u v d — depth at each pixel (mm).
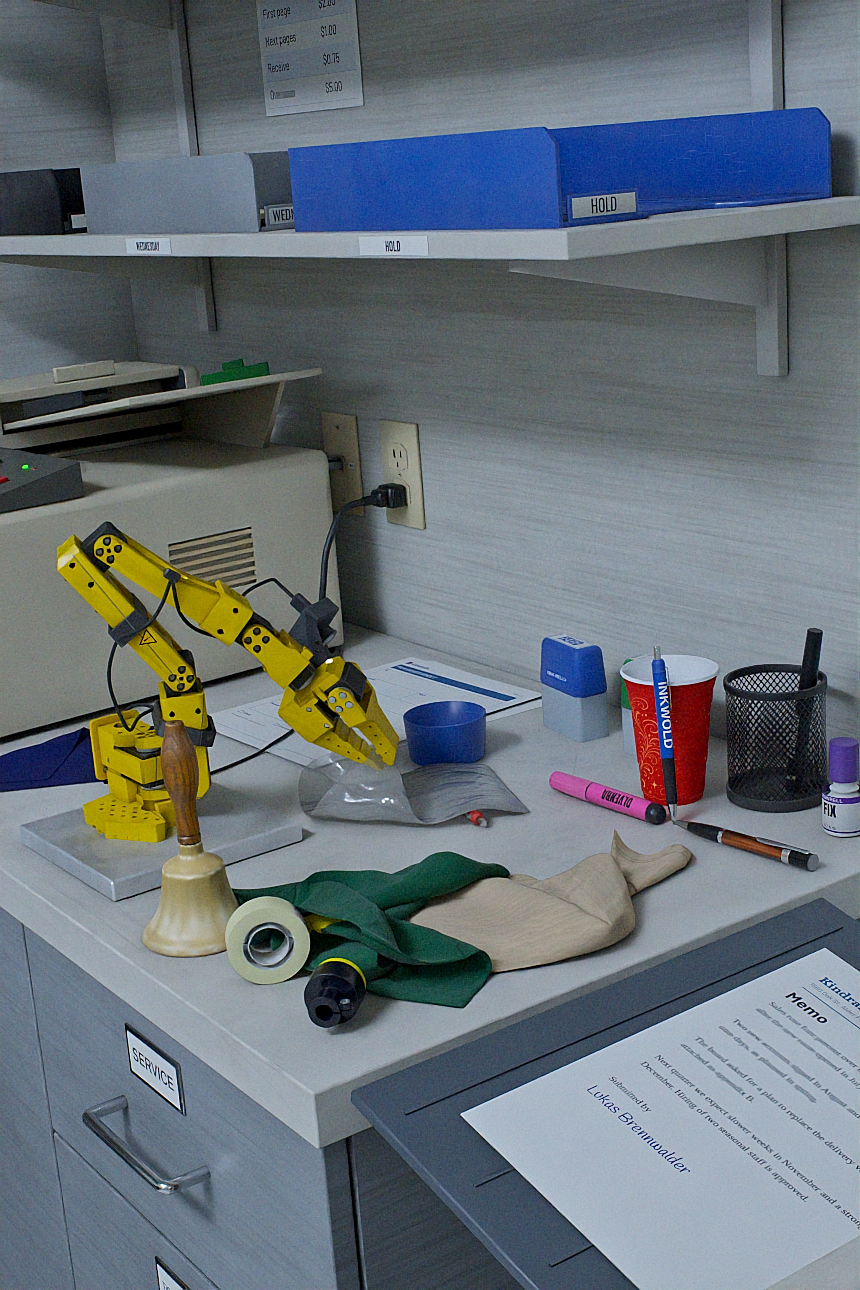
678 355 1554
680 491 1589
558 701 1644
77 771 1645
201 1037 1169
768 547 1514
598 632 1727
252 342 2157
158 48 2193
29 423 1906
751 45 1393
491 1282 1177
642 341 1588
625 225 1187
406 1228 1126
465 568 1889
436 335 1843
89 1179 1442
